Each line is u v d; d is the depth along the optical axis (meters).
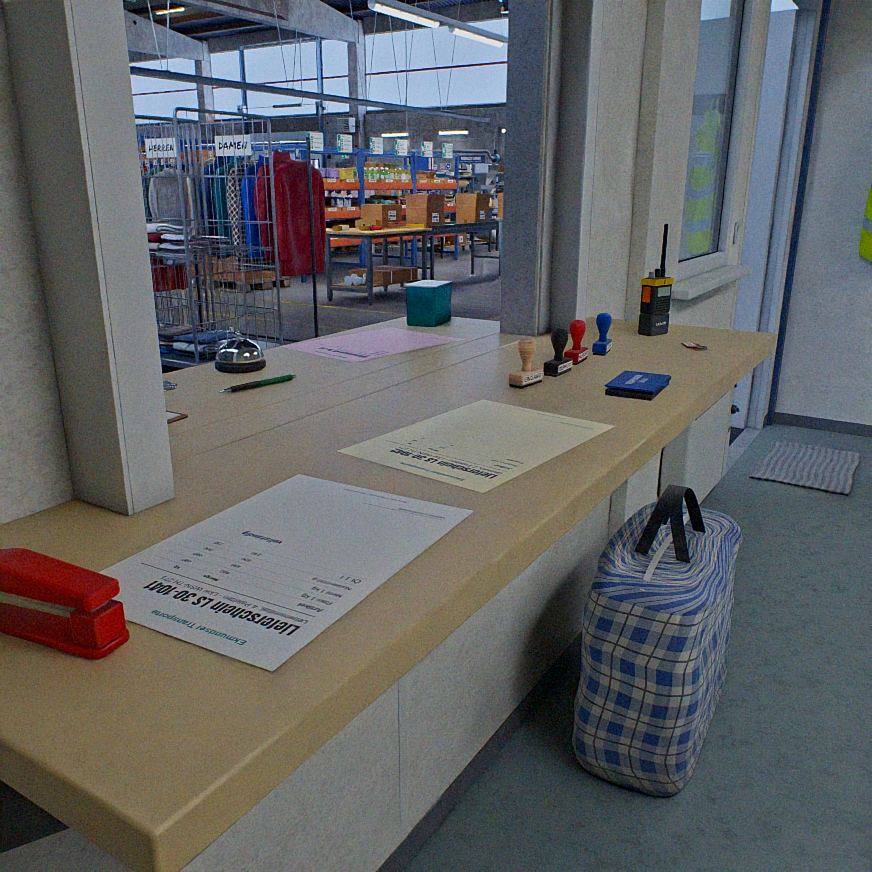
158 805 0.398
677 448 2.502
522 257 1.598
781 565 2.741
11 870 0.797
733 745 1.860
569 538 2.011
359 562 0.652
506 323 1.656
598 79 1.488
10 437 0.722
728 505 3.255
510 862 1.538
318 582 0.619
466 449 0.932
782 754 1.831
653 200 1.996
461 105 29.421
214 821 0.415
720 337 1.624
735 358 1.427
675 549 1.717
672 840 1.590
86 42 0.633
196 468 0.870
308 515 0.744
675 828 1.620
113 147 0.667
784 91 3.758
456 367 1.353
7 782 0.456
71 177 0.661
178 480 0.834
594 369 1.340
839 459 3.786
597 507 2.158
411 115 30.533
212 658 0.521
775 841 1.588
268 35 33.241
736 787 1.730
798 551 2.847
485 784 1.738
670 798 1.699
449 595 0.602
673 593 1.585
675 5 1.898
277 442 0.958
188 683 0.495
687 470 2.510
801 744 1.864
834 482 3.493
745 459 3.801
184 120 5.460
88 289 0.688
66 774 0.419
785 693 2.051
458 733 1.640
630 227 2.016
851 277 3.999
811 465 3.704
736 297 3.201
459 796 1.687
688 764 1.690
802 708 1.992
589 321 1.812
